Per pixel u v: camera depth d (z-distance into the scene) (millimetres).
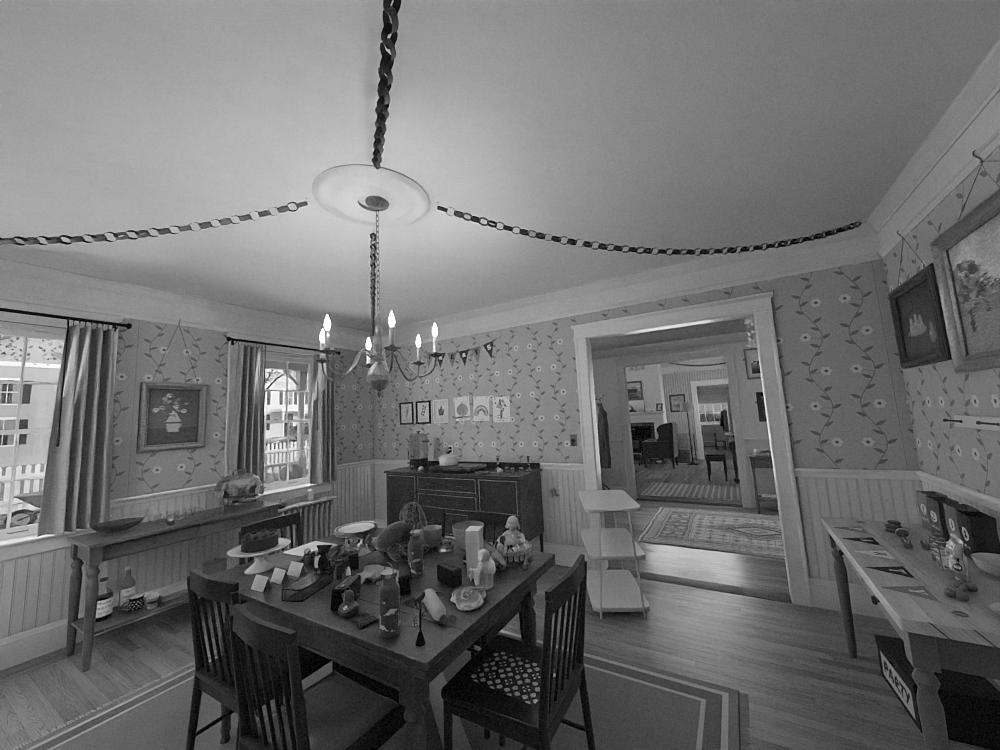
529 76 1422
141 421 3180
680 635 2484
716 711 1847
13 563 2571
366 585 1721
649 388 10912
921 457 2494
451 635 1291
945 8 1249
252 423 3790
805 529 2810
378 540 1996
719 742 1677
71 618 2622
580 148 1826
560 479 3810
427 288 3671
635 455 9894
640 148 1847
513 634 2581
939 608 1287
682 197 2299
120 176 1859
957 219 1839
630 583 3102
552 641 1311
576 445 3752
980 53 1422
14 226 2247
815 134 1811
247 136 1645
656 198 2296
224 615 1844
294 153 1762
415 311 4430
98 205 2084
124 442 3101
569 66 1390
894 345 2644
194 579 1615
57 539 2737
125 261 2774
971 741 1611
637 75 1441
